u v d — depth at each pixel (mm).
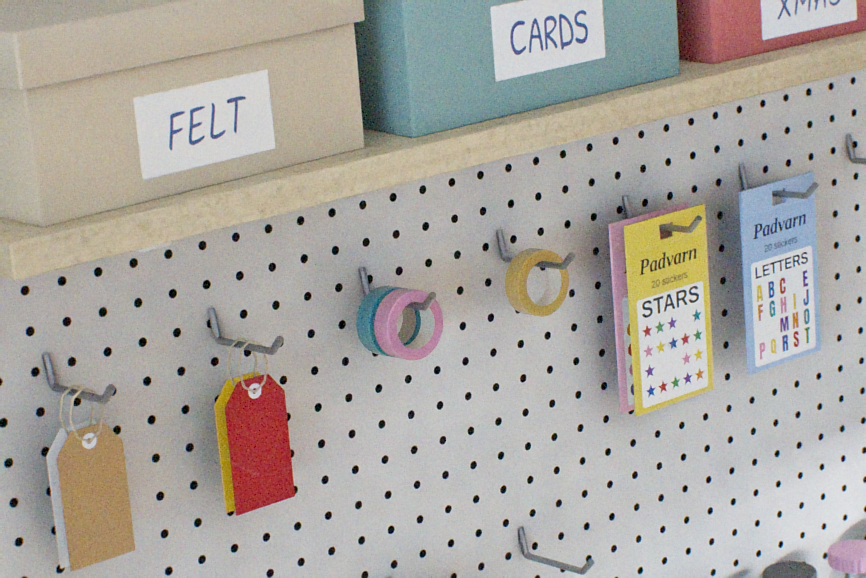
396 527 1608
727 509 1815
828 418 1873
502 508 1667
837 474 1891
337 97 1339
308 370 1539
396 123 1384
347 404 1564
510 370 1651
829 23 1588
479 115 1402
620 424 1727
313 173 1308
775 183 1735
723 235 1764
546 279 1658
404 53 1363
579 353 1690
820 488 1880
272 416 1475
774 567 1821
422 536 1624
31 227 1227
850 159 1833
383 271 1565
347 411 1565
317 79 1327
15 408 1406
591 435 1711
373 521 1594
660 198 1716
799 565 1820
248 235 1492
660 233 1685
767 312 1750
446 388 1616
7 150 1233
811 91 1799
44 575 1437
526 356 1658
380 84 1388
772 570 1815
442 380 1613
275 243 1506
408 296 1511
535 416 1673
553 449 1689
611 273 1664
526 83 1422
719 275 1768
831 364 1865
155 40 1247
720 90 1498
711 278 1763
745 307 1737
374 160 1333
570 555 1717
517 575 1687
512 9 1405
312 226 1522
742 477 1820
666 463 1765
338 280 1543
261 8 1289
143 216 1243
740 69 1508
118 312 1440
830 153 1824
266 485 1481
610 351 1709
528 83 1423
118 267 1435
